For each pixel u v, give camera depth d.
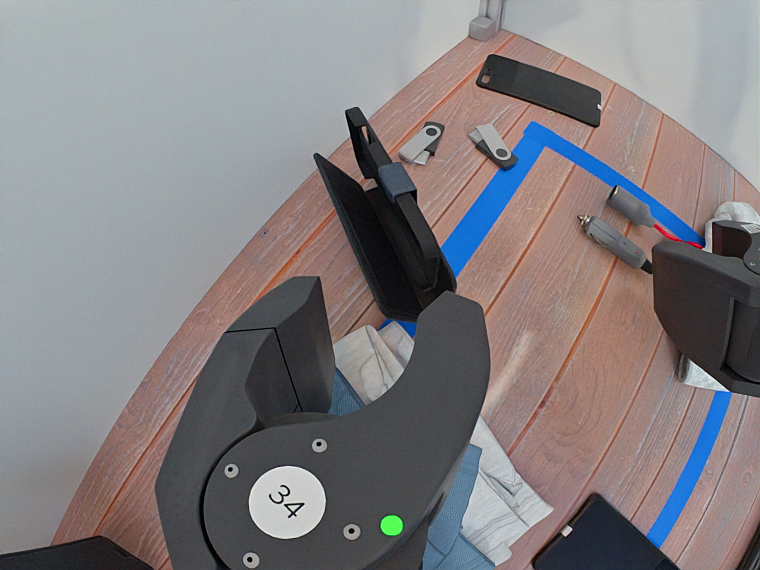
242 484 0.070
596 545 0.199
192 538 0.058
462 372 0.098
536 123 0.347
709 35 0.212
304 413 0.101
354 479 0.072
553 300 0.279
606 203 0.307
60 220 0.147
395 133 0.354
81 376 0.212
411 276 0.295
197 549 0.056
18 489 0.166
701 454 0.213
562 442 0.240
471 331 0.116
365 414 0.086
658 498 0.208
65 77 0.105
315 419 0.099
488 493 0.212
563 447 0.238
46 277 0.153
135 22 0.119
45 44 0.084
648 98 0.351
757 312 0.120
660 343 0.255
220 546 0.057
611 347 0.260
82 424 0.230
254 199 0.296
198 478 0.070
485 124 0.351
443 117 0.358
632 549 0.191
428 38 0.349
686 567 0.174
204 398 0.089
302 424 0.084
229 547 0.058
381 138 0.353
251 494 0.068
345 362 0.256
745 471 0.194
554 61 0.389
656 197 0.305
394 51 0.320
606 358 0.258
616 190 0.284
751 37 0.167
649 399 0.240
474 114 0.357
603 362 0.257
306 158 0.322
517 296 0.284
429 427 0.083
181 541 0.057
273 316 0.120
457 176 0.329
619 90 0.365
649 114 0.348
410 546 0.069
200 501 0.066
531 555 0.210
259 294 0.304
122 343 0.242
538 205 0.311
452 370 0.098
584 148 0.332
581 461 0.232
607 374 0.253
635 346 0.258
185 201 0.231
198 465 0.073
